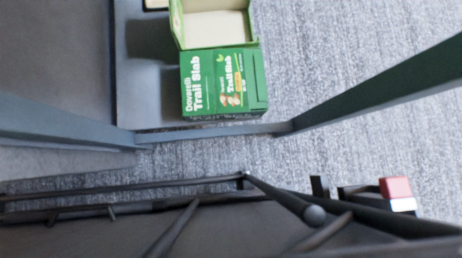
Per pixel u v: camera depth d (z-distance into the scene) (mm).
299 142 696
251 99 436
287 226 291
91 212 518
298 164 686
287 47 740
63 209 455
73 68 404
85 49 450
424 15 762
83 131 316
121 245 275
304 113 457
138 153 686
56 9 371
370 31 751
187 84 438
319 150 693
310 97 716
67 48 391
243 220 354
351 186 307
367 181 681
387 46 744
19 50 290
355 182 680
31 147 293
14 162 265
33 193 648
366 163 688
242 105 434
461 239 126
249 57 448
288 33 747
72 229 411
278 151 691
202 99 434
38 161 301
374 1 767
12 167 262
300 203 232
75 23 423
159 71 522
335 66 732
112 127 411
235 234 278
